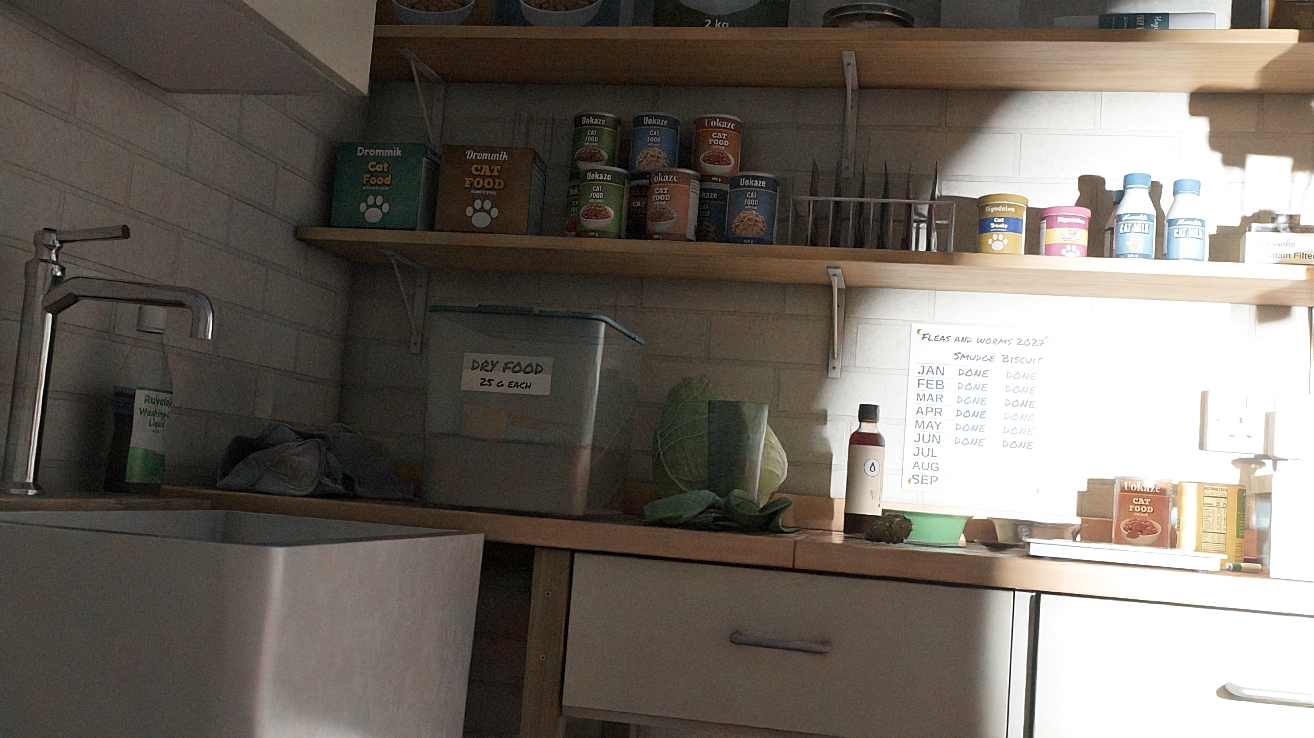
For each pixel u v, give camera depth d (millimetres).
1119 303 1857
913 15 1958
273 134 1815
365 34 1493
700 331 1971
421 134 2094
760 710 1396
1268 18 1744
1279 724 1297
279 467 1554
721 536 1412
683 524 1518
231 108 1702
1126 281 1718
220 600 932
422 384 2049
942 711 1360
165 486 1550
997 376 1877
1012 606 1359
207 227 1662
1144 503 1707
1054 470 1850
